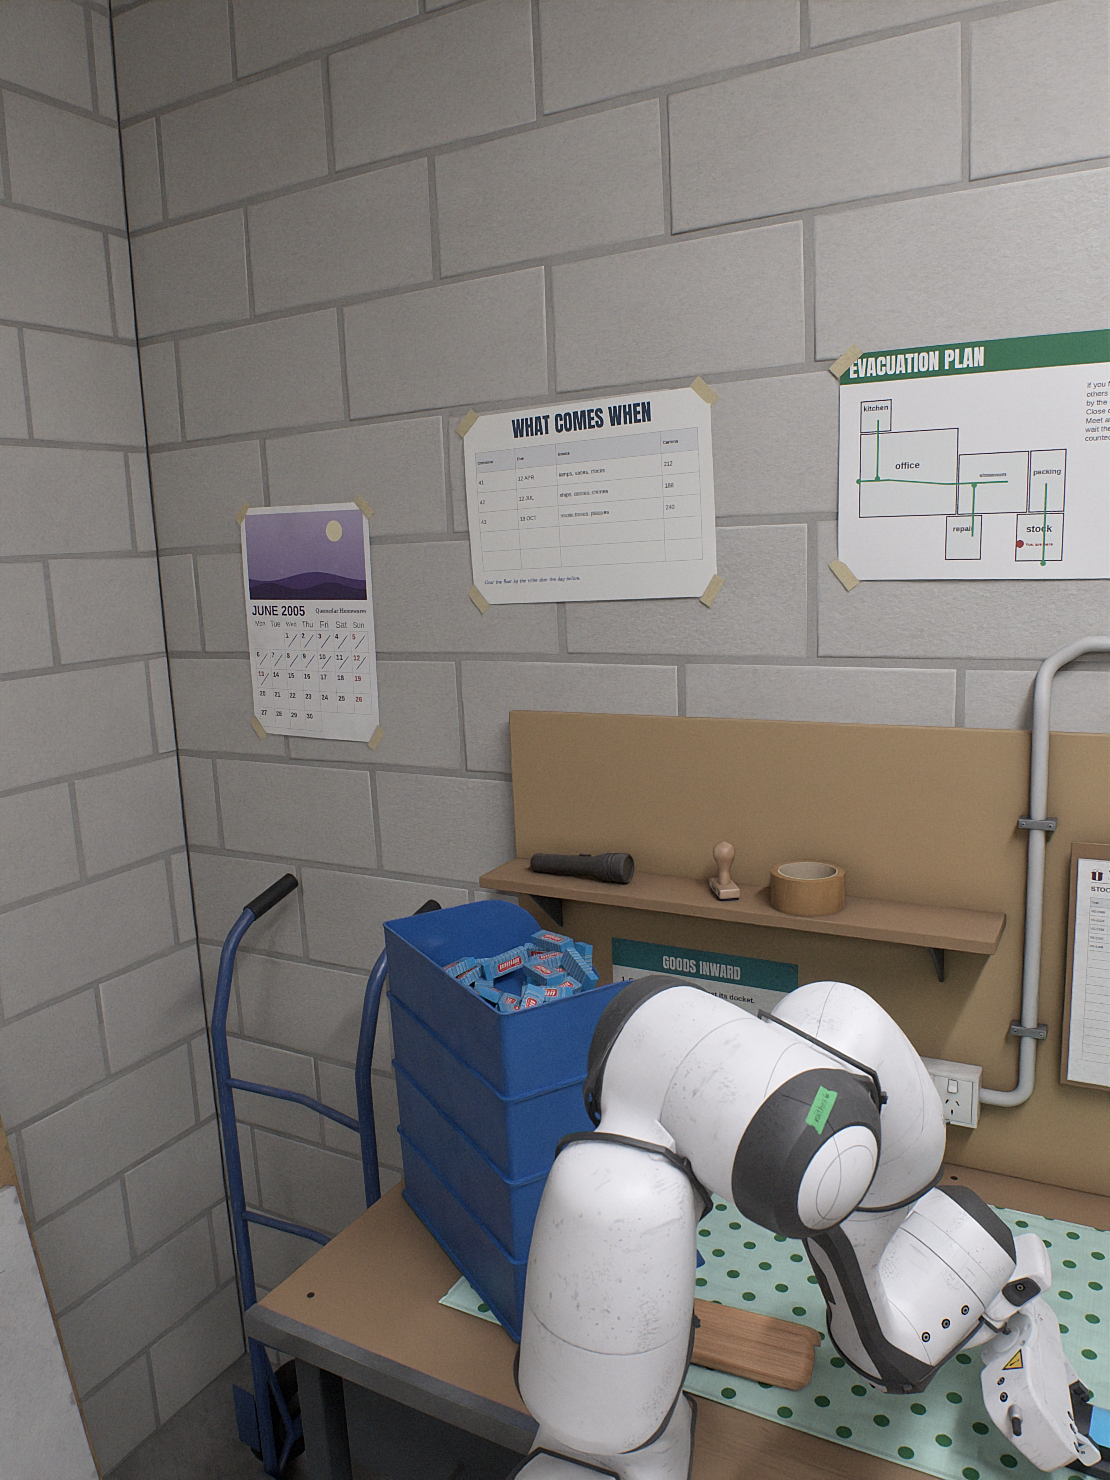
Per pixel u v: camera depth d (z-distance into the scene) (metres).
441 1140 1.312
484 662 1.764
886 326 1.377
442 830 1.866
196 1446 2.134
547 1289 0.651
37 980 1.899
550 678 1.709
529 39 1.545
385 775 1.907
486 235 1.633
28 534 1.846
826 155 1.375
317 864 2.025
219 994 1.836
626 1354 0.639
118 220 1.973
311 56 1.733
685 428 1.528
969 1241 0.892
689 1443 0.780
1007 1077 1.422
